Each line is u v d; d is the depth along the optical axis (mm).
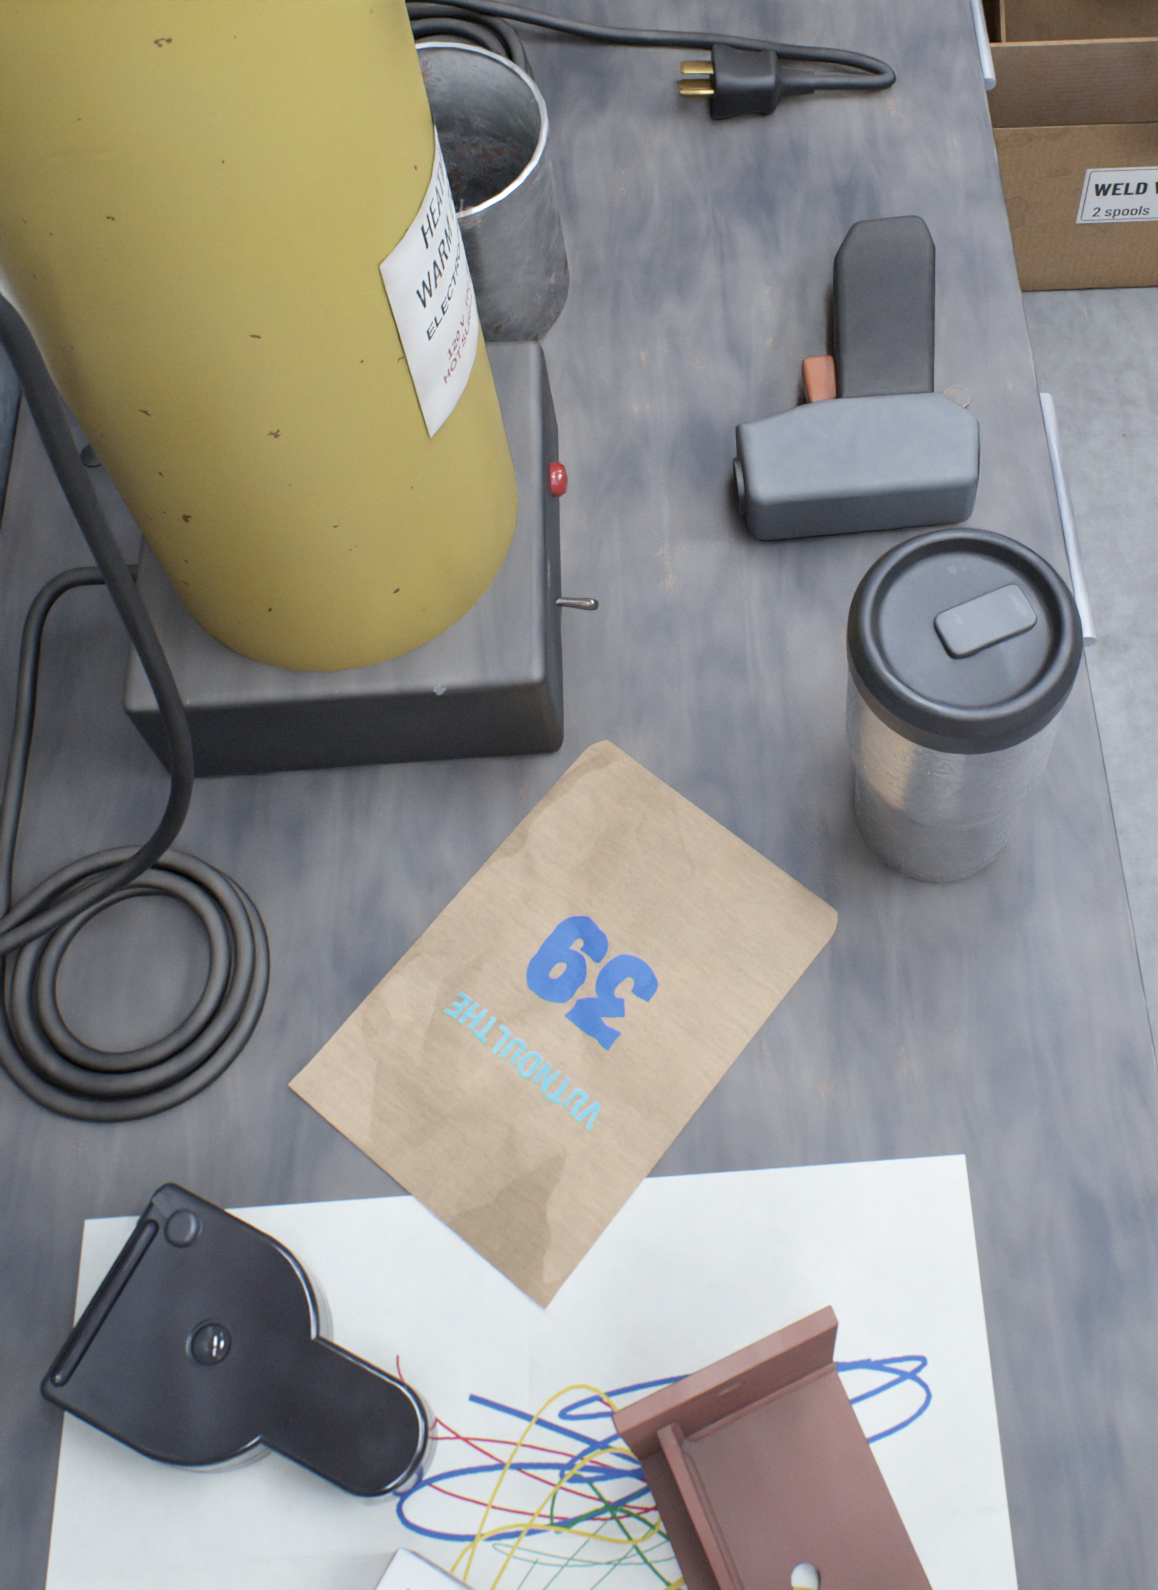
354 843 813
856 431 868
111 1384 677
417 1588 644
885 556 682
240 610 733
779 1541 670
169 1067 750
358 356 617
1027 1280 719
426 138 607
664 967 782
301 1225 733
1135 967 780
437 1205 735
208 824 819
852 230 937
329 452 645
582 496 900
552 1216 732
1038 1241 726
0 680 856
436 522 720
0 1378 708
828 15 1057
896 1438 692
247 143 520
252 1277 696
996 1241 726
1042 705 654
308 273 572
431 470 696
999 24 1890
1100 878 799
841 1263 723
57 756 836
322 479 656
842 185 994
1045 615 677
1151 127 1845
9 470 920
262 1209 737
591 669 853
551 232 904
